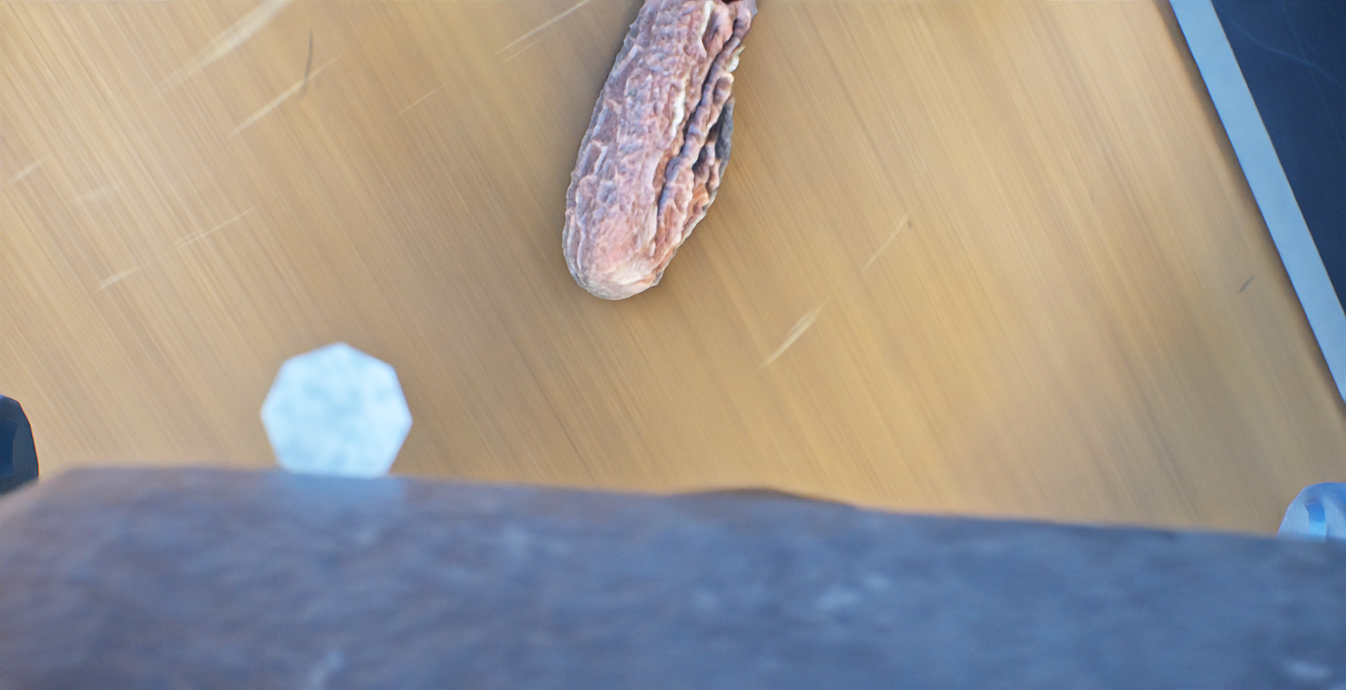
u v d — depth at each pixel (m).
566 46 0.206
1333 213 0.422
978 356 0.236
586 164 0.202
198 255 0.186
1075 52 0.244
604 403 0.209
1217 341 0.258
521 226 0.204
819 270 0.224
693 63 0.202
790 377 0.222
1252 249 0.261
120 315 0.182
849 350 0.226
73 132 0.179
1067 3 0.243
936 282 0.233
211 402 0.187
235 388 0.188
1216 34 0.412
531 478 0.205
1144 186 0.250
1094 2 0.246
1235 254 0.259
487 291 0.202
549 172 0.205
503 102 0.202
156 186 0.184
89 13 0.180
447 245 0.199
